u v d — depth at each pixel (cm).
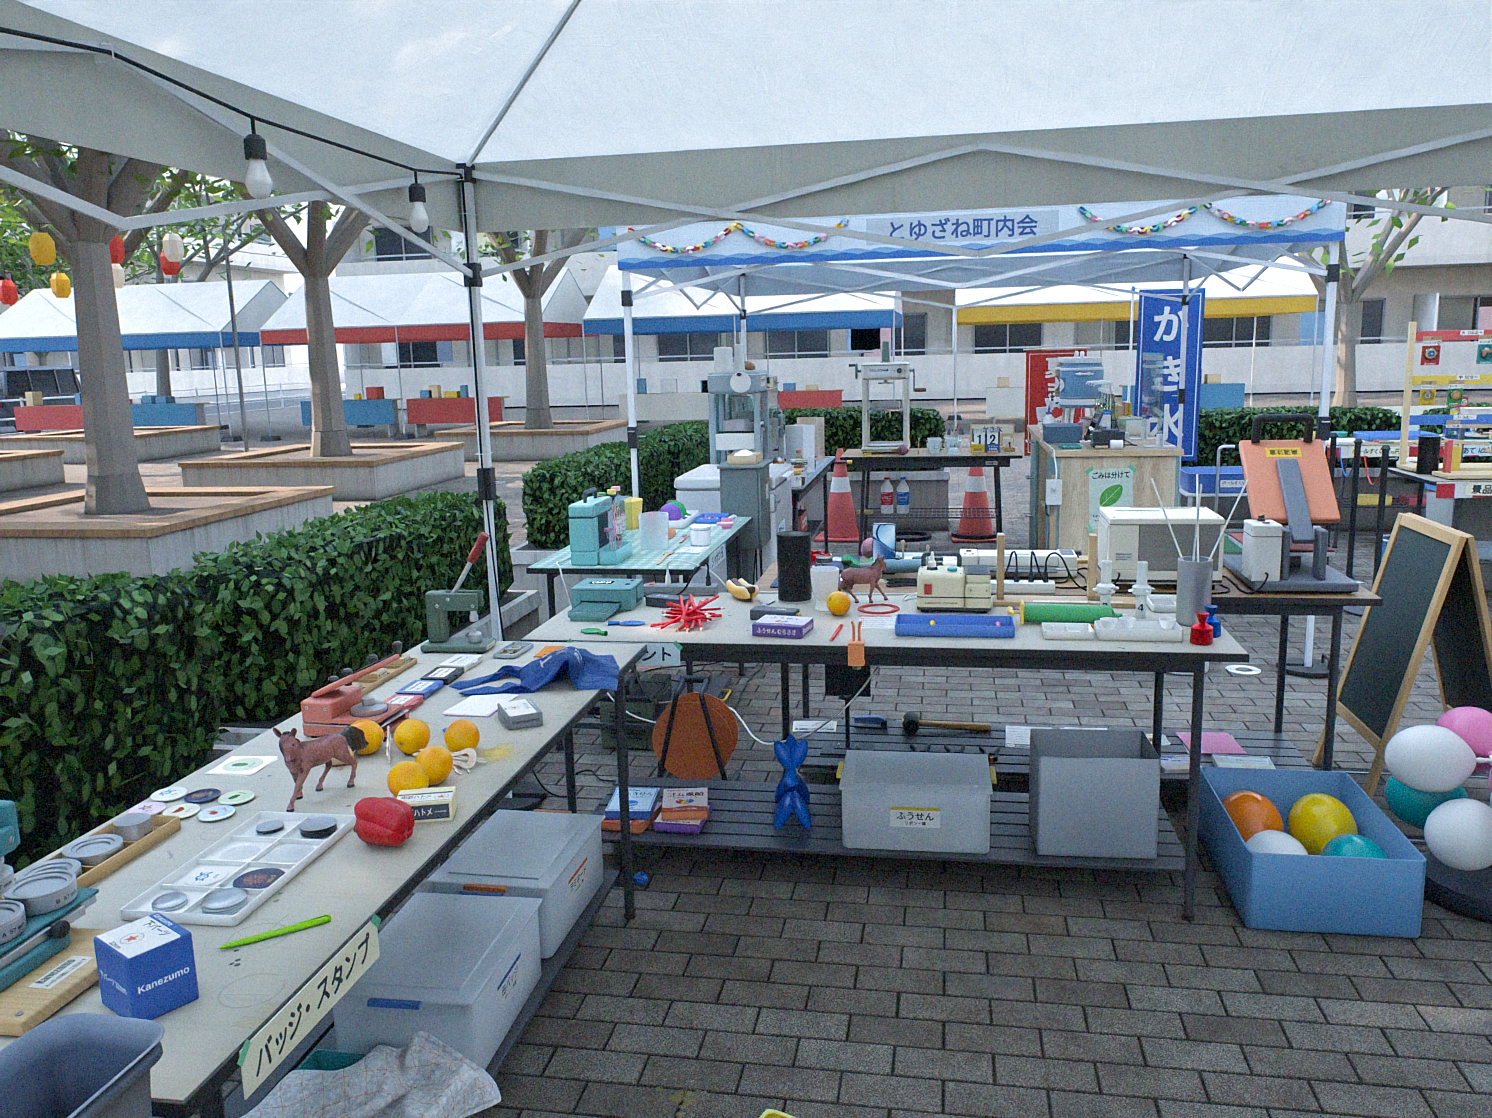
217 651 276.3
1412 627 336.9
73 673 231.1
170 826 178.6
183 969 130.7
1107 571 300.8
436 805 180.7
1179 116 298.5
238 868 164.0
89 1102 92.5
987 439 764.7
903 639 285.7
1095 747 307.9
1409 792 295.4
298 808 188.2
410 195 293.3
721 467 501.2
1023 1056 230.8
